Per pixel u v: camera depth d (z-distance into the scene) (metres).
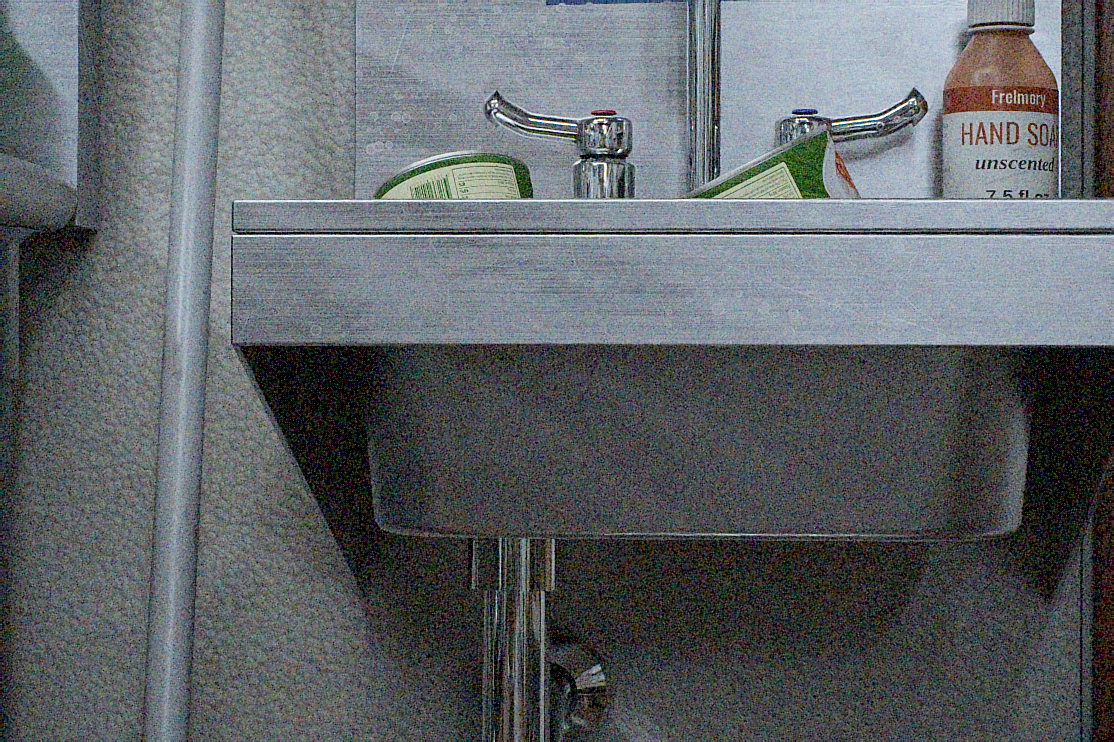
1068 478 1.290
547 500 1.071
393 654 1.394
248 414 1.401
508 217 1.033
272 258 1.040
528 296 1.032
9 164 1.244
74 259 1.409
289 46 1.401
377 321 1.036
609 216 1.030
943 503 1.061
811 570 1.378
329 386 1.273
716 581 1.381
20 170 1.259
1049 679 1.368
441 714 1.391
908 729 1.373
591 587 1.386
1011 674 1.369
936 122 1.348
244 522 1.400
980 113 1.289
